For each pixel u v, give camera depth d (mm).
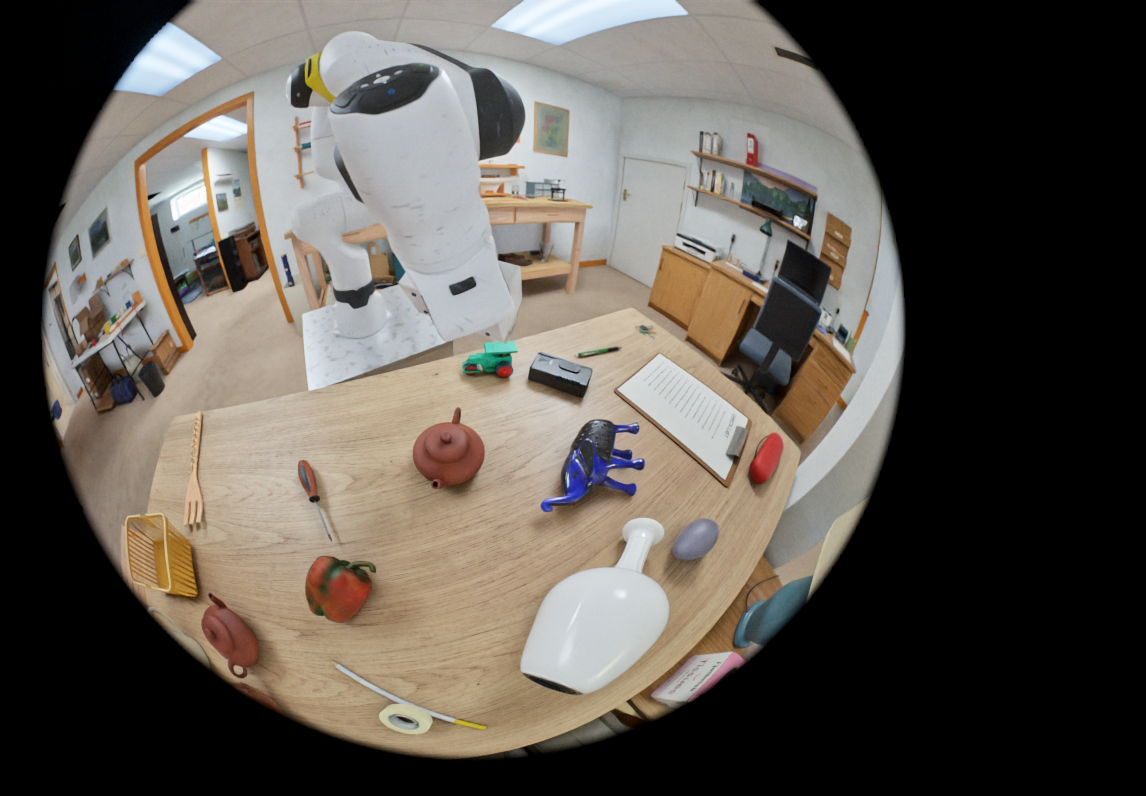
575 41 1065
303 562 207
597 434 339
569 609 122
